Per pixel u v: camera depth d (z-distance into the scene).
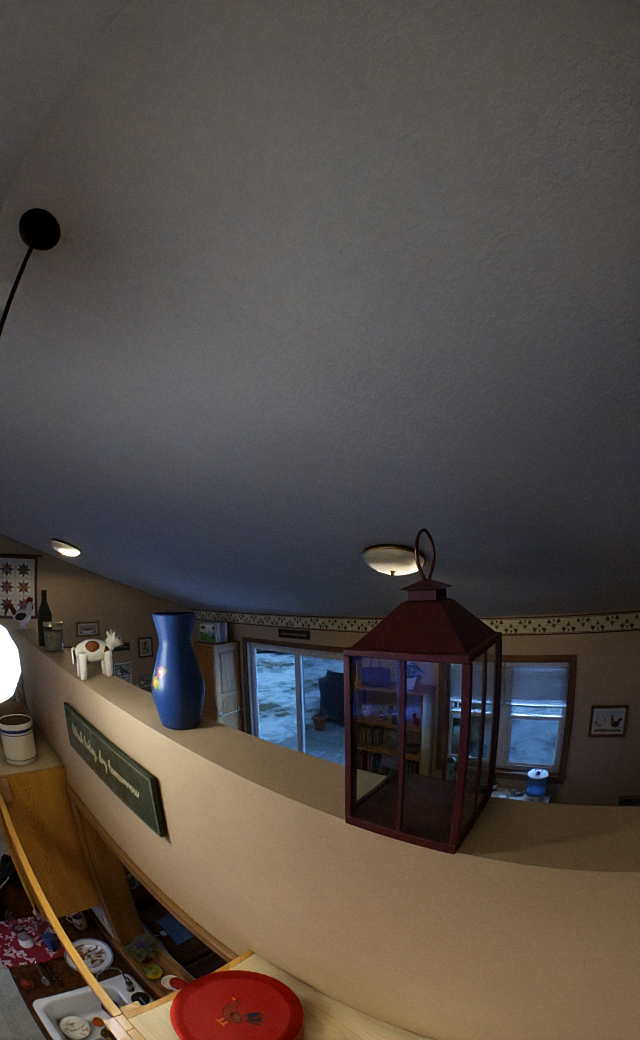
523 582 2.188
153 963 0.934
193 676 0.682
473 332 0.746
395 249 0.607
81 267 0.709
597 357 0.677
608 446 0.931
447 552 1.976
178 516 2.221
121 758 0.722
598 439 0.922
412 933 0.285
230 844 0.498
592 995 0.114
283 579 3.139
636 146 0.221
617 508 1.207
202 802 0.547
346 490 1.572
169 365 1.039
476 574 2.209
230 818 0.499
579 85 0.177
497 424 1.008
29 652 1.528
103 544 3.272
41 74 0.215
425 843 0.297
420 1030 0.223
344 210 0.549
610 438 0.899
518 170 0.378
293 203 0.550
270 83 0.323
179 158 0.465
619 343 0.615
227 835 0.503
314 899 0.382
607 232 0.406
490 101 0.278
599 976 0.125
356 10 0.175
